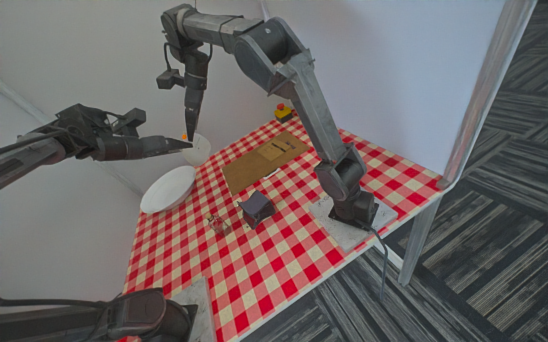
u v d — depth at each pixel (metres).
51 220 0.506
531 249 0.913
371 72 0.486
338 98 0.662
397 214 0.430
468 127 0.348
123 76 0.692
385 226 0.434
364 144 0.644
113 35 0.629
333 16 0.494
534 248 0.912
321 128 0.318
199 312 0.433
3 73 0.576
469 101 0.339
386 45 0.414
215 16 0.356
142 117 0.459
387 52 0.421
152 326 0.330
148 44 0.675
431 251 1.048
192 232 0.645
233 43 0.292
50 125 0.317
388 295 0.983
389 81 0.455
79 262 0.510
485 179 1.208
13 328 0.205
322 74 0.668
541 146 1.226
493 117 1.511
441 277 0.958
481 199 1.138
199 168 0.941
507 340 0.757
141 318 0.317
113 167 0.831
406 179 0.498
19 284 0.385
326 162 0.367
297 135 0.832
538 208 1.012
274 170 0.717
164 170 0.930
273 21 0.292
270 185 0.669
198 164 0.652
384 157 0.574
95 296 0.499
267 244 0.511
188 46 0.451
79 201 0.613
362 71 0.509
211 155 0.991
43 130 0.316
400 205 0.456
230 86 0.858
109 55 0.649
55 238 0.490
